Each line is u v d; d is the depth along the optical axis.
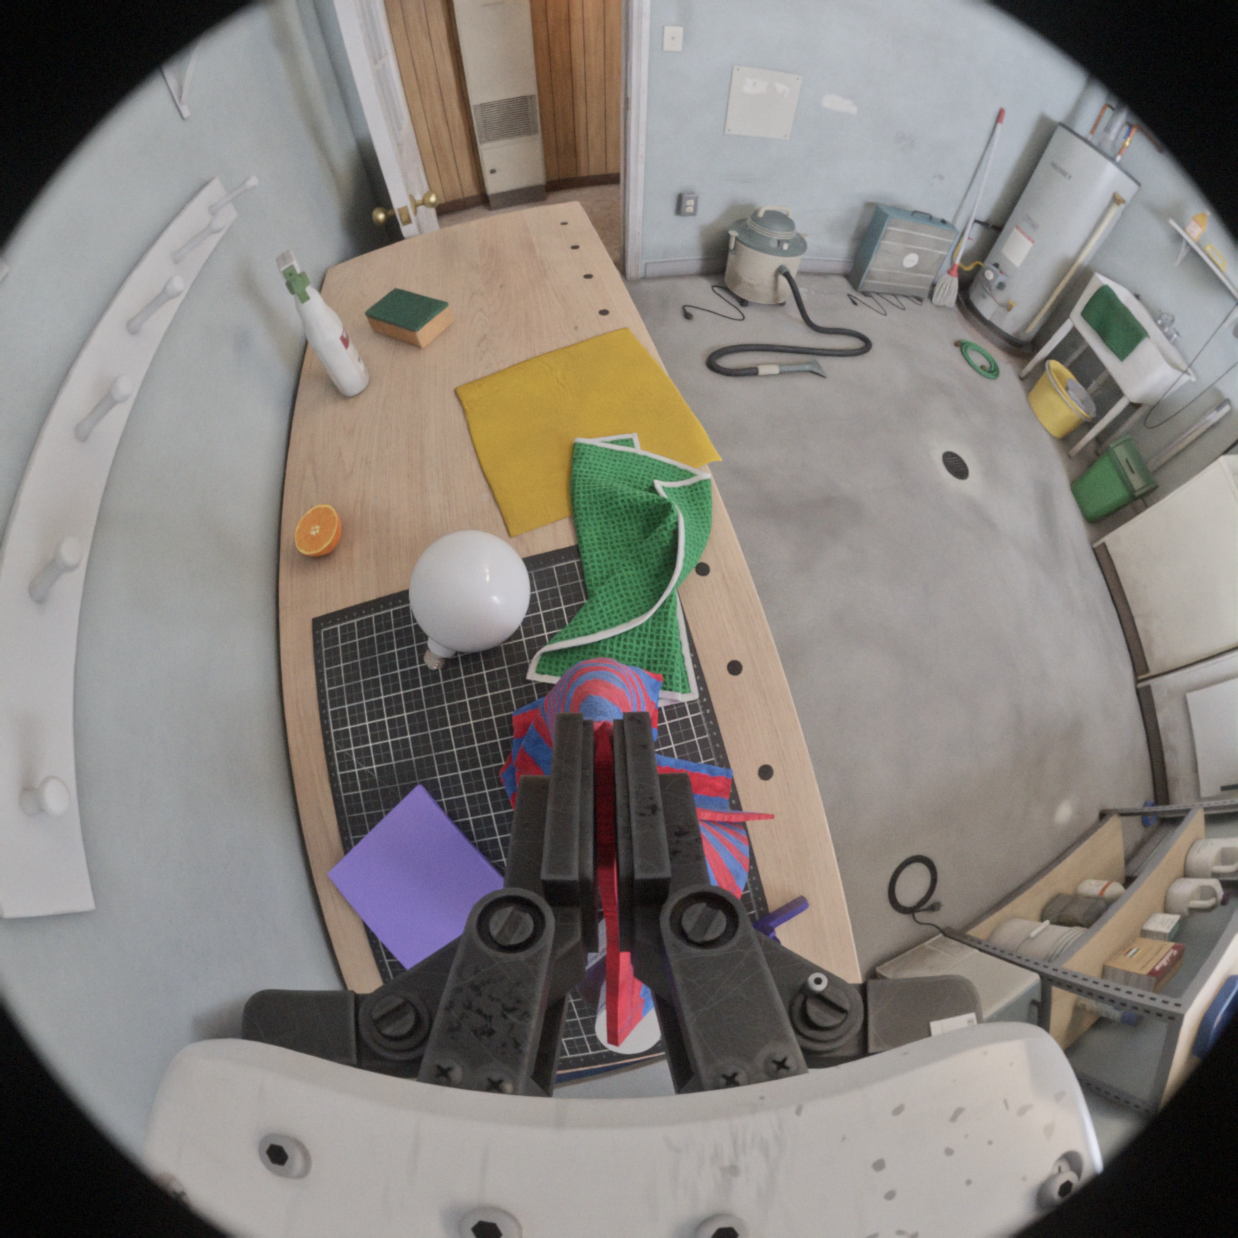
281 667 0.533
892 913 1.208
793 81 0.956
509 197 2.149
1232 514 0.730
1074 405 1.528
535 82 1.407
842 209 1.621
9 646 0.138
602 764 0.091
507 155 1.843
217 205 0.327
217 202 0.325
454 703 0.521
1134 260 0.983
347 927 0.445
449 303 0.716
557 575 0.564
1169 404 1.207
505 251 0.765
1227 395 0.793
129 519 0.298
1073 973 0.596
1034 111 0.734
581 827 0.071
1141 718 1.352
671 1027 0.060
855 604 1.491
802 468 1.635
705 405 1.709
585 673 0.218
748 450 1.652
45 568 0.162
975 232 1.659
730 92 1.029
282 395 0.636
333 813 0.484
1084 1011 0.593
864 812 1.306
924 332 1.923
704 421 1.686
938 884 1.227
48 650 0.178
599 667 0.246
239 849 0.368
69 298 0.160
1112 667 1.424
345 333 0.562
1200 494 0.875
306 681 0.528
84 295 0.179
